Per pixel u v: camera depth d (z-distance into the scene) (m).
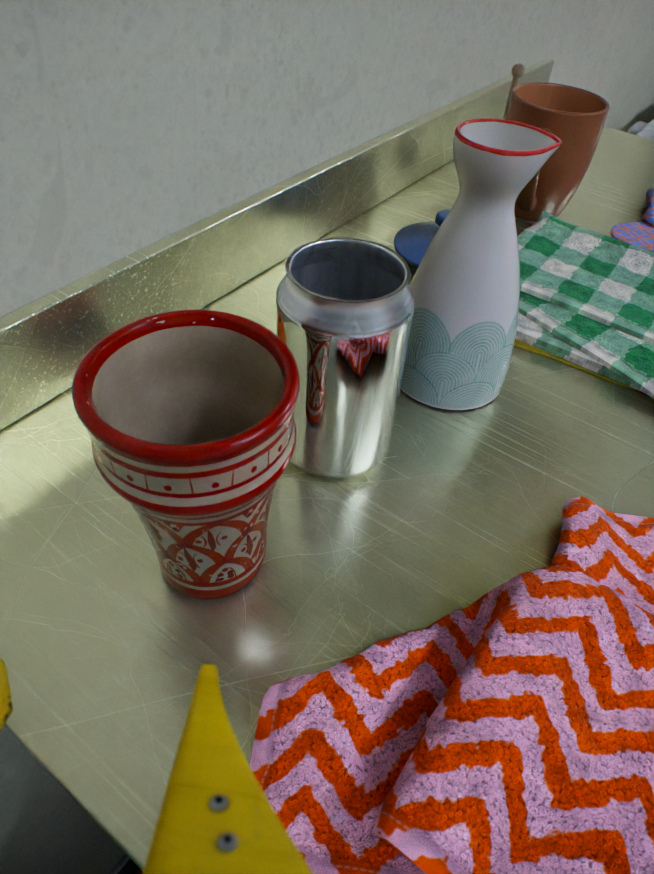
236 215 0.436
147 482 0.210
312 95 0.460
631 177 0.680
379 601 0.293
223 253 0.443
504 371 0.385
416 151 0.605
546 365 0.429
